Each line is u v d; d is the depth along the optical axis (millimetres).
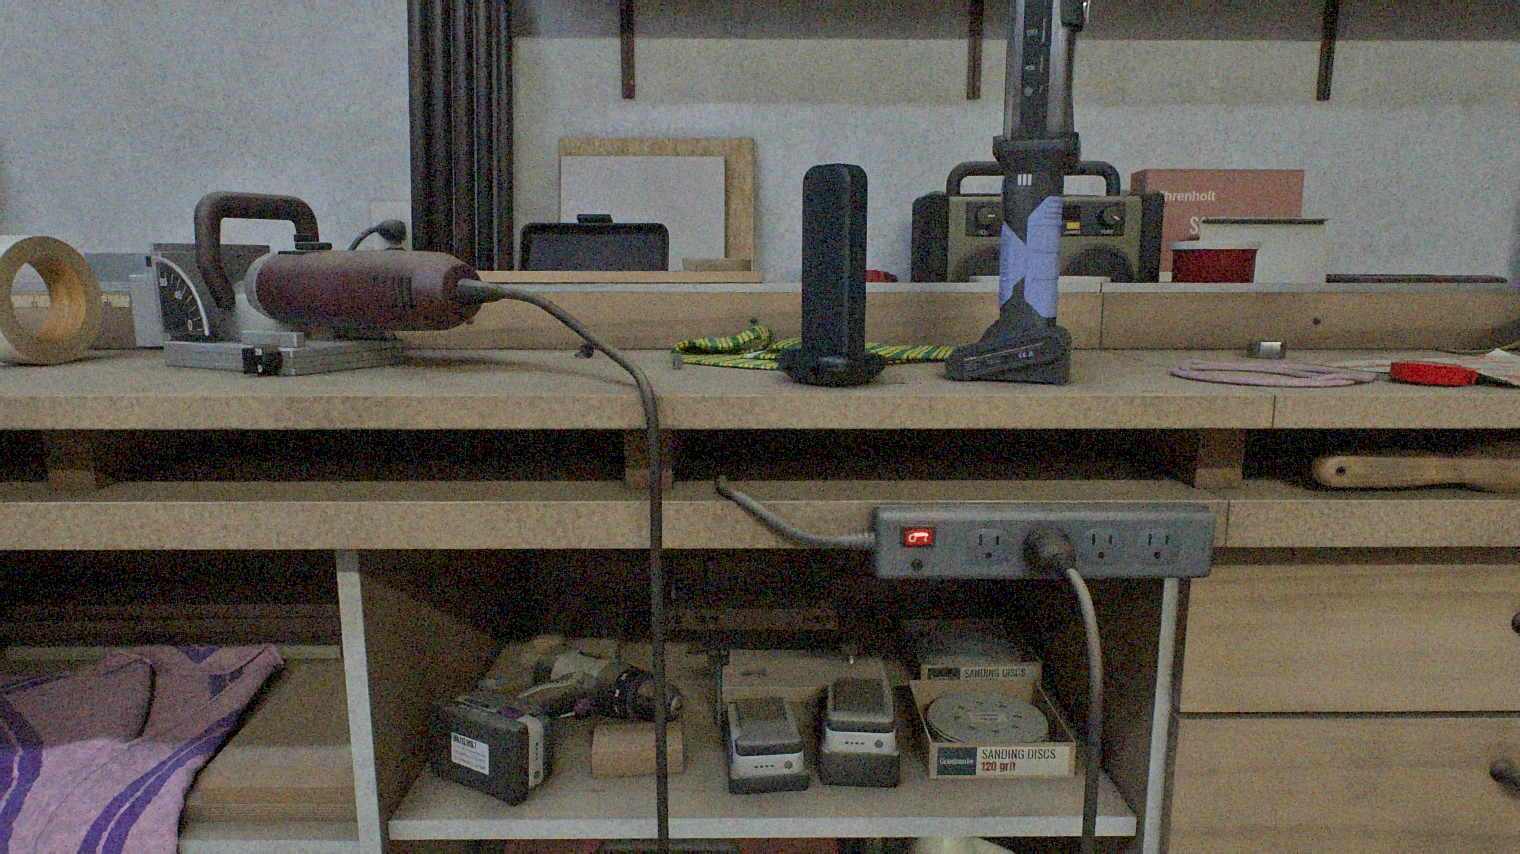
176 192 1358
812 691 1114
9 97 1333
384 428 664
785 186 1366
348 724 1042
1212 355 947
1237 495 748
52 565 1403
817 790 930
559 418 664
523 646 1278
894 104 1347
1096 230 1187
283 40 1323
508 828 881
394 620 897
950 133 1355
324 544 730
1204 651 818
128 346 999
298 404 660
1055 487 774
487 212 1245
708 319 1001
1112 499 735
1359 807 846
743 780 919
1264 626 815
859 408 665
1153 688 851
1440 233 1387
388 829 882
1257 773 839
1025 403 666
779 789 925
